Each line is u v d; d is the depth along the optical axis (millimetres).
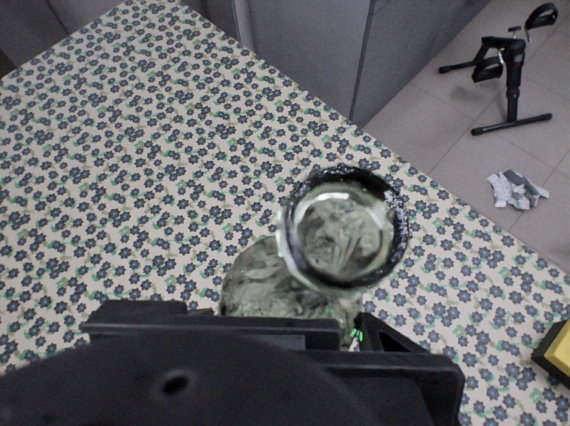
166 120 715
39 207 648
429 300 564
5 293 588
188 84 750
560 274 573
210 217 630
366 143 680
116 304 140
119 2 1218
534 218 1591
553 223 1579
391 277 580
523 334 540
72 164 681
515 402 505
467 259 587
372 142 681
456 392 111
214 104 727
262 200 640
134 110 727
